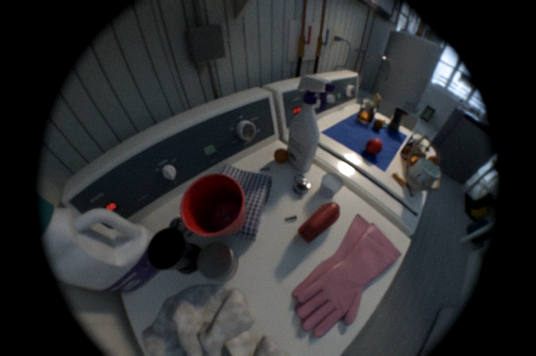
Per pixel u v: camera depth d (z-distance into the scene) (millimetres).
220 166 470
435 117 2670
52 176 221
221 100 425
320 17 495
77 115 240
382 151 525
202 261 265
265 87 504
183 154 379
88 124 276
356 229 351
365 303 254
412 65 774
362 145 543
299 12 434
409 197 394
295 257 323
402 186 415
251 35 418
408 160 440
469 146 1242
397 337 717
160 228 362
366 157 500
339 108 750
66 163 271
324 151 538
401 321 784
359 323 232
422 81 822
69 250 120
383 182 431
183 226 349
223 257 271
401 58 802
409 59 760
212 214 307
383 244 313
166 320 235
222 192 291
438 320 667
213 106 400
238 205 313
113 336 175
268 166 492
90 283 153
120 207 320
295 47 544
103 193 279
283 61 572
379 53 1016
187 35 296
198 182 245
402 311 829
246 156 522
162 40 281
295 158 453
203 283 289
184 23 282
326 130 600
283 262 317
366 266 287
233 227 216
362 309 248
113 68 245
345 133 590
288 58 566
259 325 243
